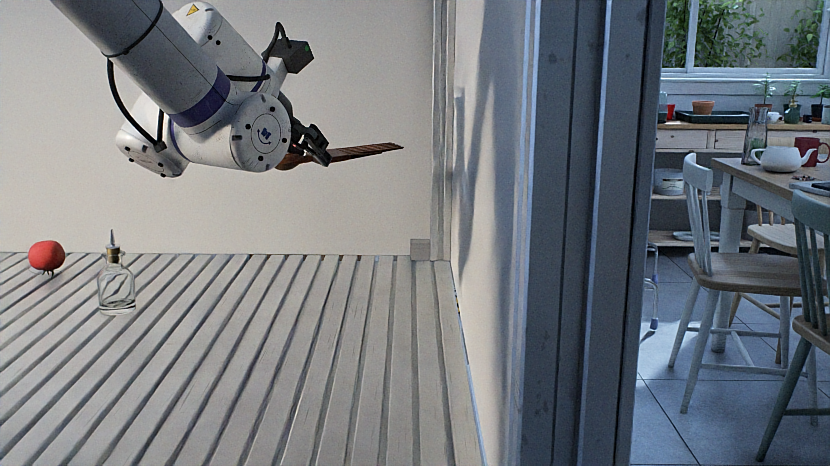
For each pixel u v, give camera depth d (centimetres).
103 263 157.9
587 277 31.4
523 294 31.3
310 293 144.6
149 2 89.1
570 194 31.2
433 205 158.9
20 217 163.6
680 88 457.9
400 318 128.6
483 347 90.3
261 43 155.5
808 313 219.7
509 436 35.4
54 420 93.9
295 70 126.5
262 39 155.3
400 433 91.5
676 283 407.7
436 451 87.6
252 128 99.6
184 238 164.6
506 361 69.3
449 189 158.1
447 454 89.4
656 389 284.7
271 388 105.7
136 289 142.1
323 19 154.4
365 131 159.5
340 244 164.9
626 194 30.2
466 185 118.8
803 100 460.3
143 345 116.6
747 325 348.9
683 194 446.2
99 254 164.3
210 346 118.4
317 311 131.5
